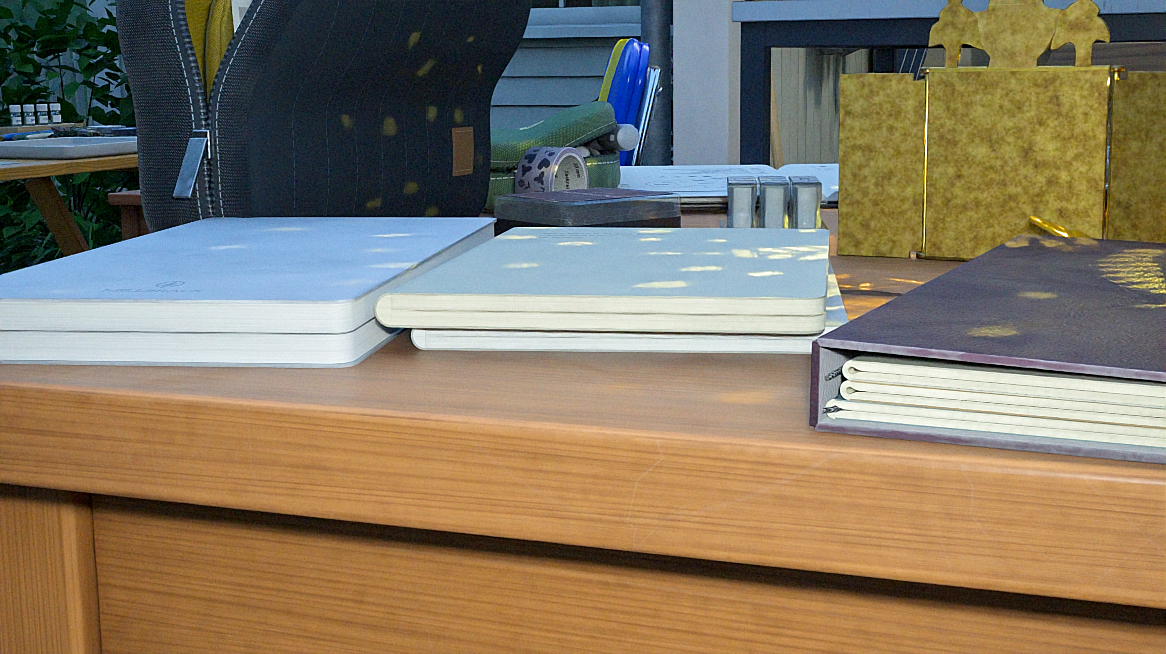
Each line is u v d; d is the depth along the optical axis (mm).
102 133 2407
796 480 332
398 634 443
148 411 391
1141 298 398
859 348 334
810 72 4116
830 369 346
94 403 396
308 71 644
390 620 443
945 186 621
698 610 408
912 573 326
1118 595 311
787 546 335
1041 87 598
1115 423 317
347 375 409
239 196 643
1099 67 587
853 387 341
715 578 405
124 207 3073
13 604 483
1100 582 312
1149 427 314
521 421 355
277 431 377
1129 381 315
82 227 5410
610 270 474
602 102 863
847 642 395
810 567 334
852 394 342
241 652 464
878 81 629
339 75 659
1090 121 591
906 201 632
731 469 337
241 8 667
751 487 336
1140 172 585
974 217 618
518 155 828
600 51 5536
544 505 354
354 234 577
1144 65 1423
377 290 447
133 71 657
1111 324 360
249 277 463
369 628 446
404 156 719
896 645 390
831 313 449
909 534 325
